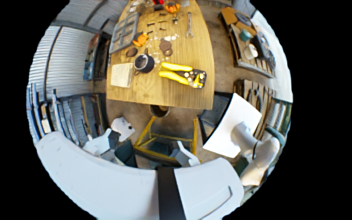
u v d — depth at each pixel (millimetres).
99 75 1733
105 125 2183
